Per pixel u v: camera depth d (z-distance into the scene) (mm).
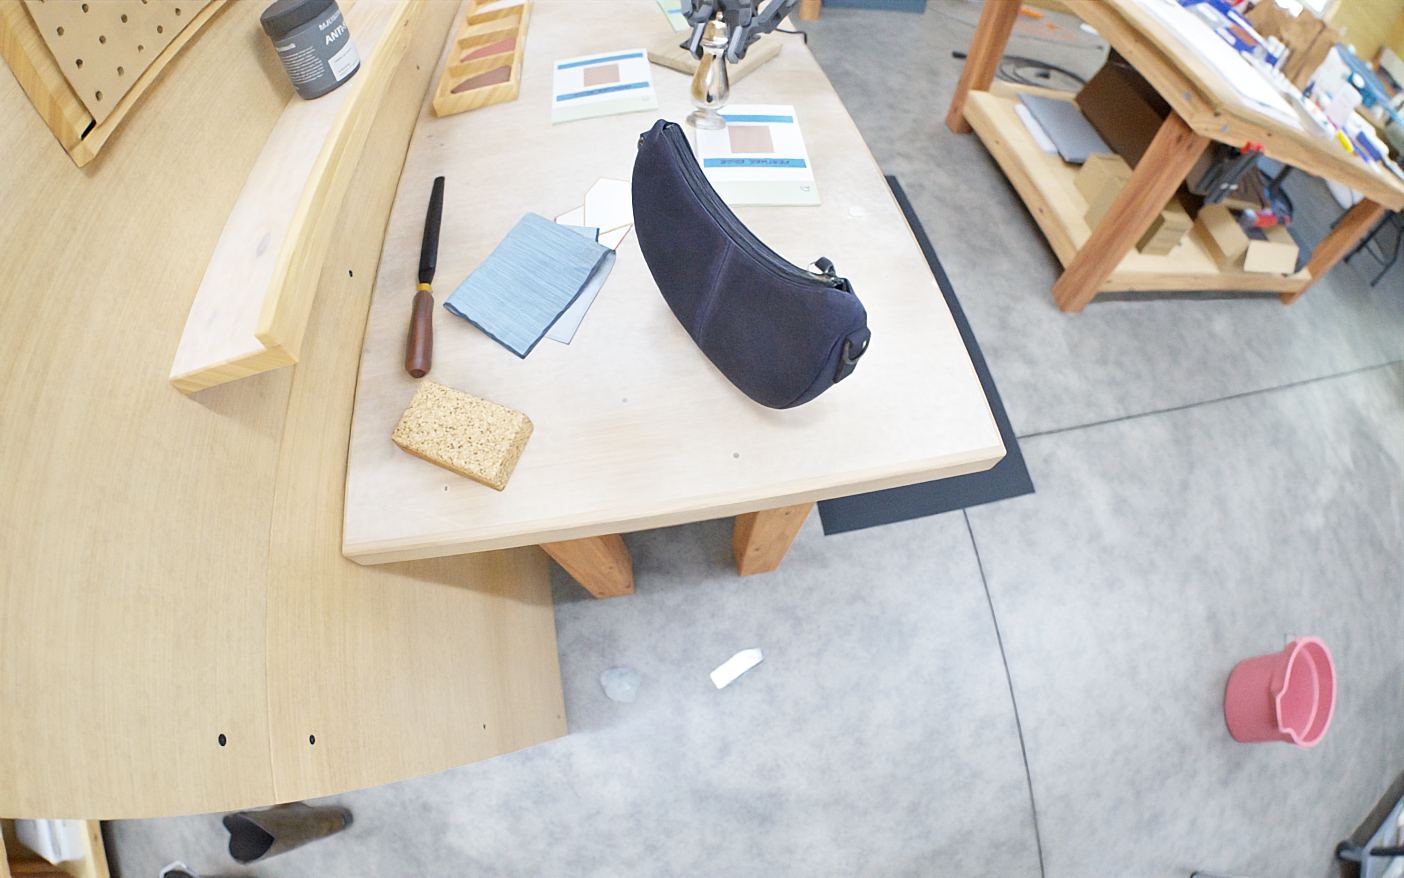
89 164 159
